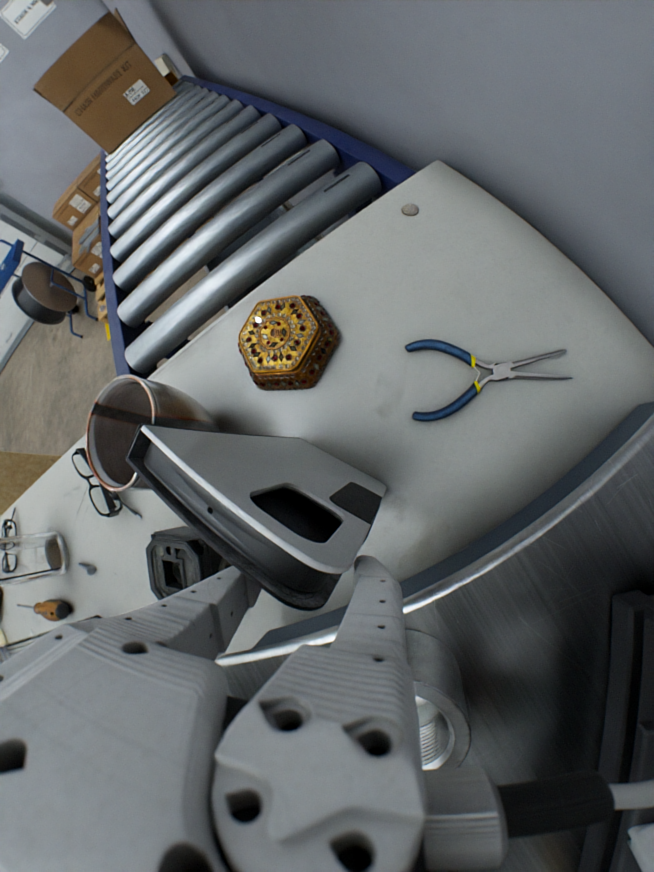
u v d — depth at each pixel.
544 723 0.060
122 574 0.276
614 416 0.142
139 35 1.104
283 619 0.198
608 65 0.076
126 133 0.818
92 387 1.799
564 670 0.068
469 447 0.188
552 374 0.173
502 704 0.073
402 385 0.223
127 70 0.655
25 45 1.039
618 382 0.146
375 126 0.339
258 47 0.397
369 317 0.251
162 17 0.615
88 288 2.048
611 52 0.070
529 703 0.068
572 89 0.103
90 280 2.099
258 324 0.261
